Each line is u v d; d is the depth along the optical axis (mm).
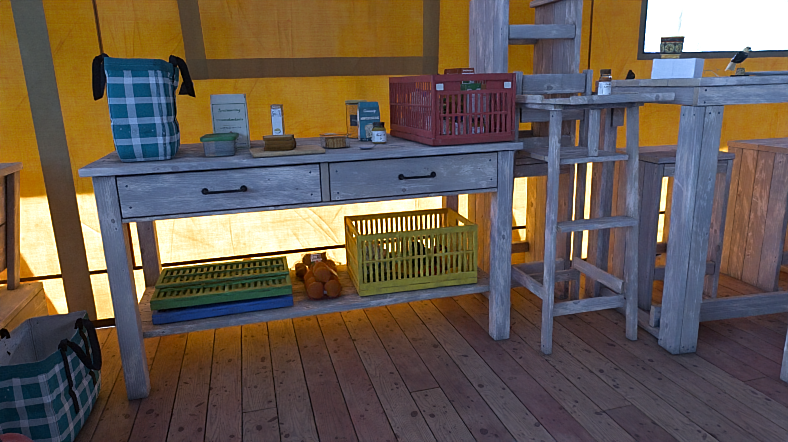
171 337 2496
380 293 2313
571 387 2003
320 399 1970
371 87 2711
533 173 2590
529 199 3033
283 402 1957
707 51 3194
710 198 2075
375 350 2321
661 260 3044
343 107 2694
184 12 2397
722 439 1697
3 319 2005
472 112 2223
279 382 2090
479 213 2828
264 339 2449
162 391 2052
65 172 2422
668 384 2005
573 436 1728
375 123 2242
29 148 2366
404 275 2330
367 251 2491
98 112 2406
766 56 3317
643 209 2596
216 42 2464
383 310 2726
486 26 2548
